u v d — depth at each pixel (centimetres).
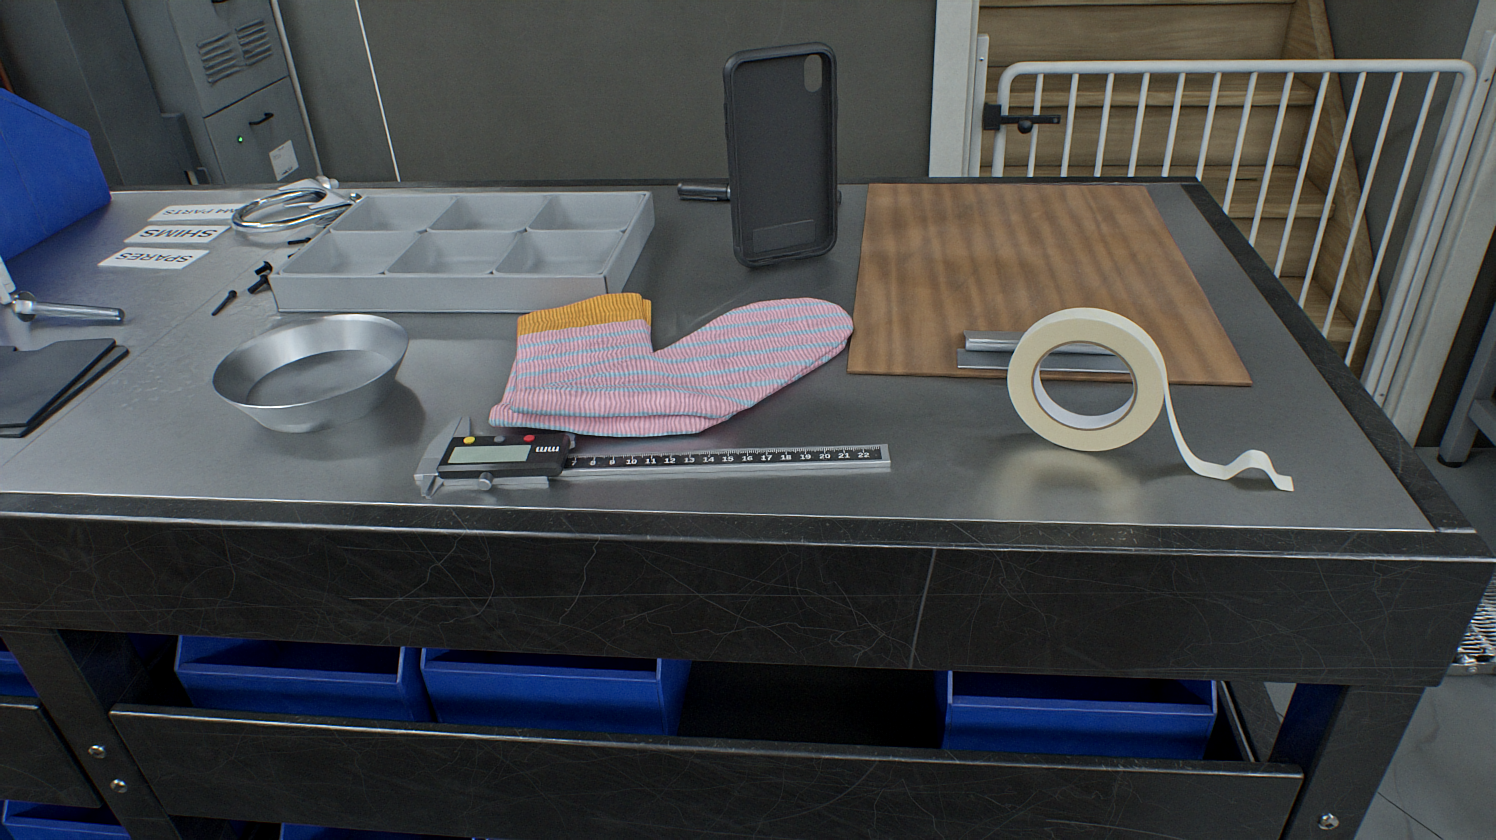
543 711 63.1
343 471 52.0
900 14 174.3
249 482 51.5
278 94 340.4
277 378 59.0
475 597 49.7
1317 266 237.0
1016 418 53.8
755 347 60.1
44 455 54.5
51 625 54.2
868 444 52.2
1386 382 206.0
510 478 50.3
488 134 193.3
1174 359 57.8
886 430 53.3
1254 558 43.8
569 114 189.7
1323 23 240.2
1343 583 44.1
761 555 46.4
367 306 67.9
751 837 58.7
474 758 57.1
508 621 50.4
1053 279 67.5
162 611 52.6
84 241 82.3
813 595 47.4
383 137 374.3
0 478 52.7
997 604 46.7
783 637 49.1
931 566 45.8
